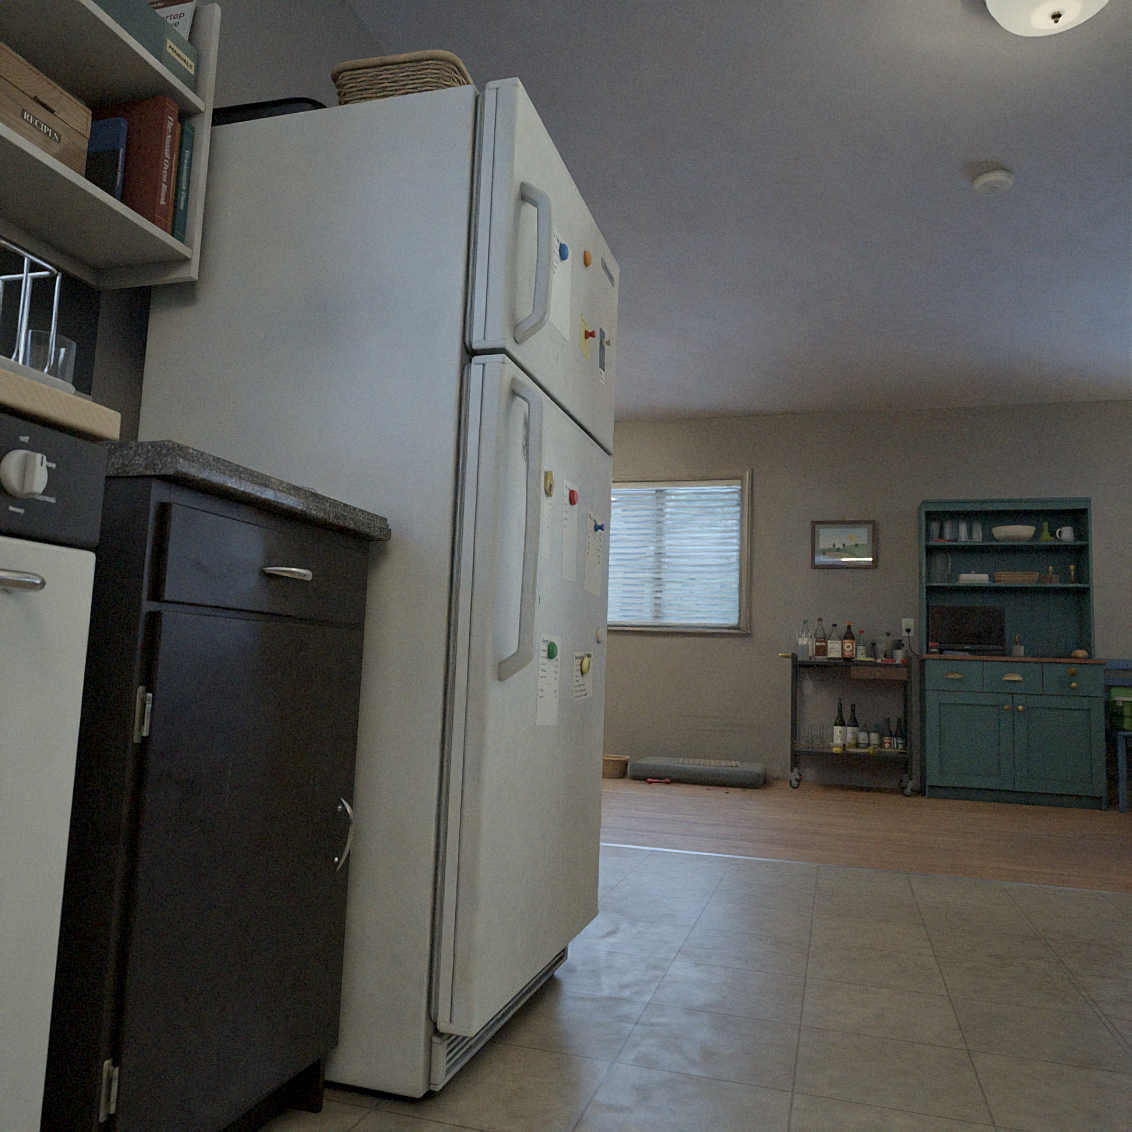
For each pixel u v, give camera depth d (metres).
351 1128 1.328
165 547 1.016
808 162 3.265
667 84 2.864
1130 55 2.652
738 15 2.553
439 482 1.491
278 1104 1.358
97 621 1.005
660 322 4.804
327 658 1.334
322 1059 1.379
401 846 1.434
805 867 3.299
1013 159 3.197
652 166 3.330
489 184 1.533
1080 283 4.151
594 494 2.030
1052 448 5.863
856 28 2.586
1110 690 5.447
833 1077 1.561
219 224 1.686
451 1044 1.454
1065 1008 1.944
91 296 1.685
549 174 1.707
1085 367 5.227
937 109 2.936
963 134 3.064
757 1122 1.393
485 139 1.545
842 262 4.035
